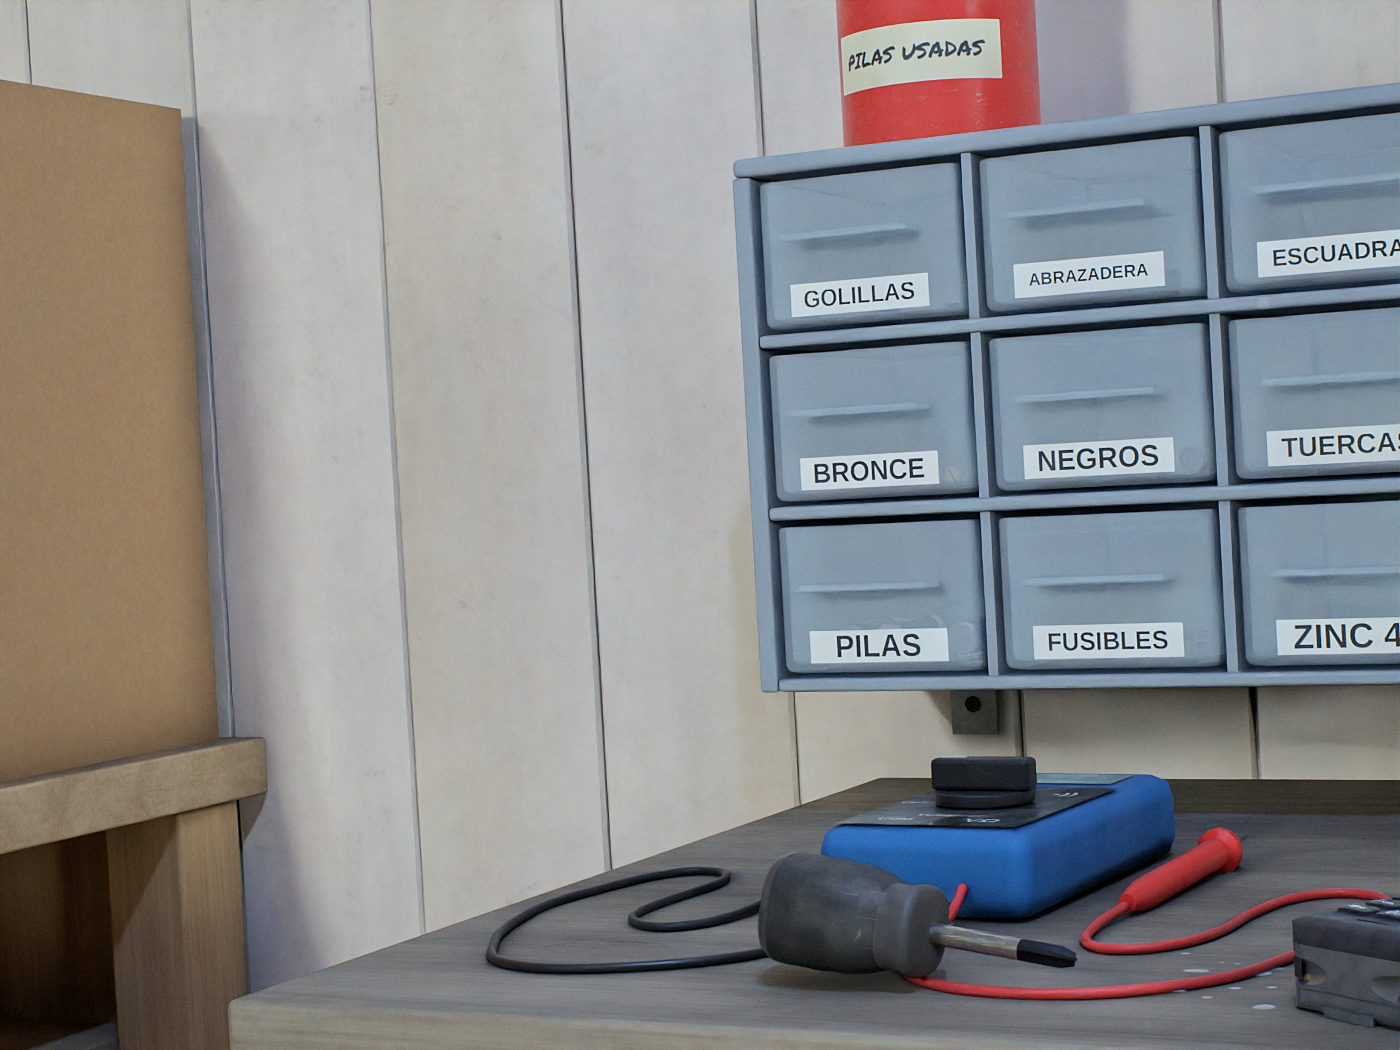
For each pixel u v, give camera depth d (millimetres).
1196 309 969
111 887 1323
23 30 1417
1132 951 748
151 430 1321
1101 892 857
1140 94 1133
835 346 1064
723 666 1239
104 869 1363
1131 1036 646
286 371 1347
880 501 1053
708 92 1228
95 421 1281
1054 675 1003
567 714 1280
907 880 822
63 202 1266
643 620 1258
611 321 1258
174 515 1335
